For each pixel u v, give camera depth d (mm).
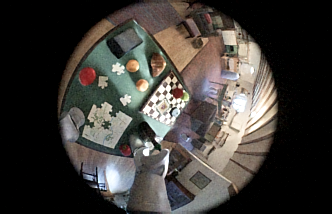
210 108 1594
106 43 164
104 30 338
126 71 286
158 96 437
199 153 3917
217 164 2868
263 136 725
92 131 248
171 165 1848
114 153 375
